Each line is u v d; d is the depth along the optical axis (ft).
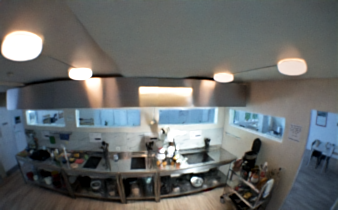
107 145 8.287
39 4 0.537
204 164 7.610
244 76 5.441
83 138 7.975
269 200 4.431
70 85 4.950
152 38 1.804
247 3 0.760
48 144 7.258
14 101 3.923
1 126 4.314
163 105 6.013
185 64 3.455
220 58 2.664
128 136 8.685
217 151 9.522
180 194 8.171
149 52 2.474
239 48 1.920
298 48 1.440
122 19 1.195
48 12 0.762
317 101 2.765
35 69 2.714
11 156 5.124
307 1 0.300
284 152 4.479
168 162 8.011
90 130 8.079
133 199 7.400
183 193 7.590
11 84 3.091
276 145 5.072
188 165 7.584
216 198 7.375
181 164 7.735
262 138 6.143
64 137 7.407
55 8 0.764
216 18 1.151
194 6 0.985
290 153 4.095
